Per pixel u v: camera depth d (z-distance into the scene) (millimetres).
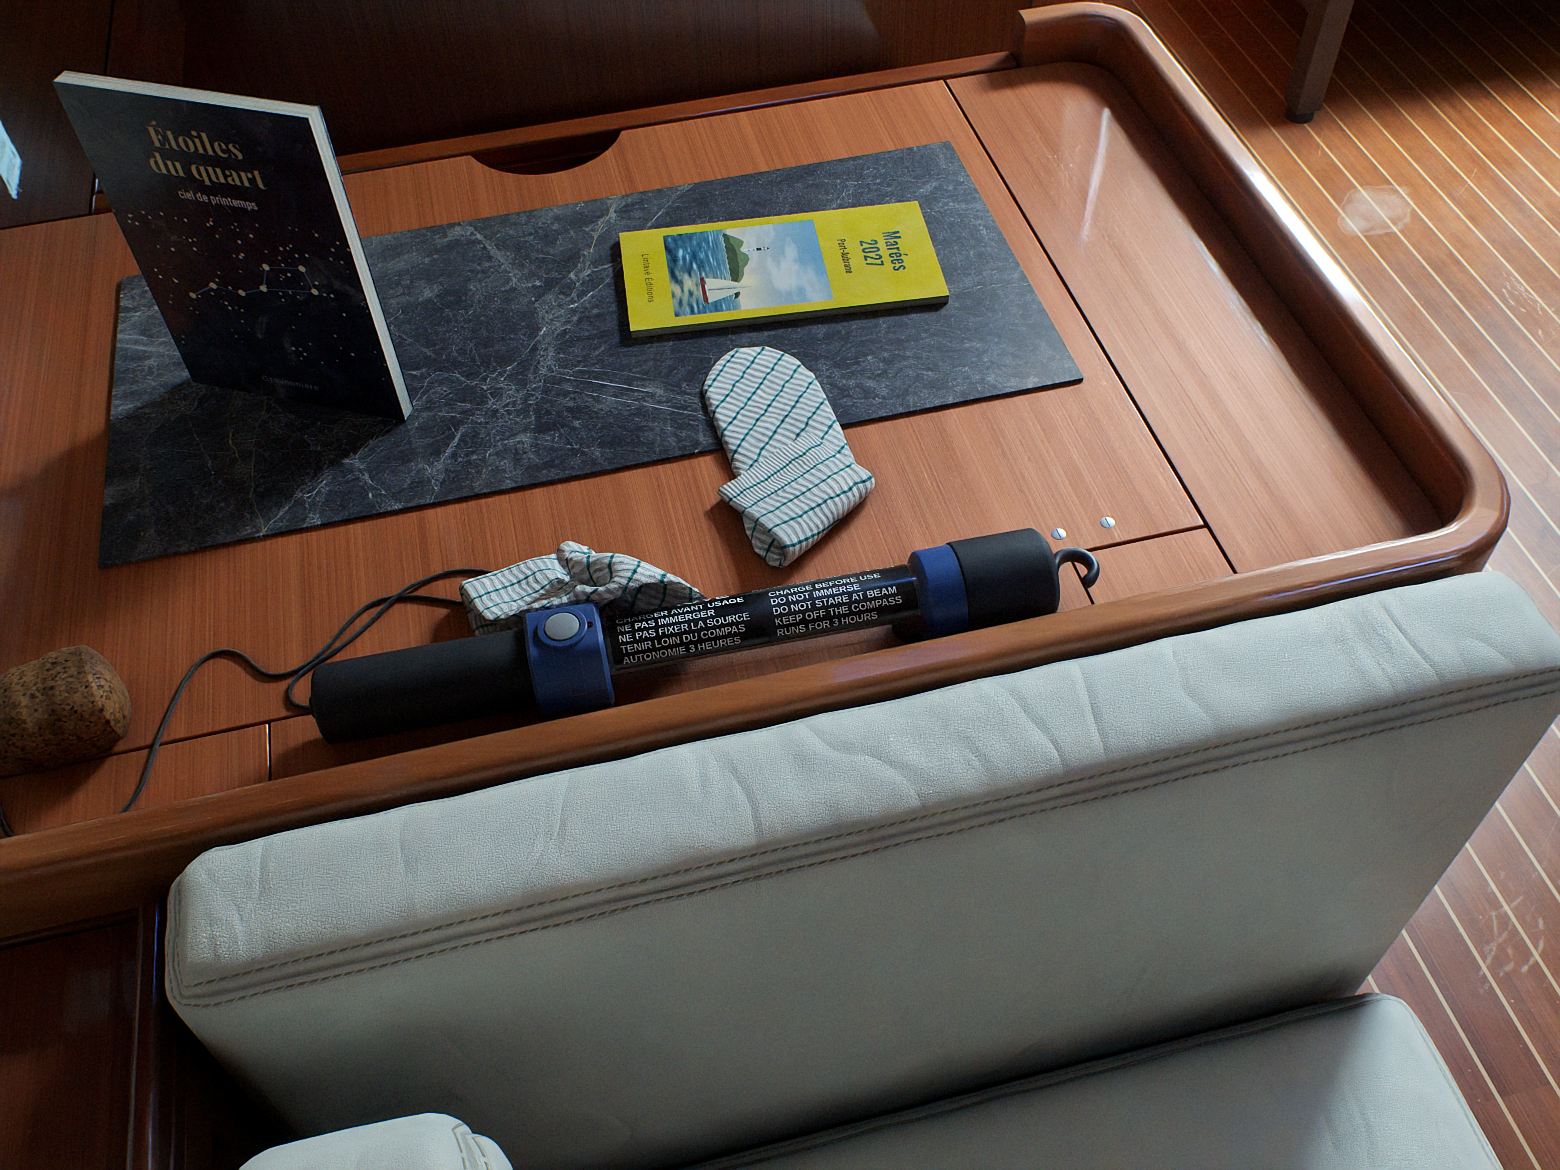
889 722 660
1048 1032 853
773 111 1073
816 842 629
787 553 772
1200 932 787
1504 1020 1377
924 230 961
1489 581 705
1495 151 2285
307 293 799
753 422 849
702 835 624
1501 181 2234
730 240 960
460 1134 569
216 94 716
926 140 1044
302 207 748
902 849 637
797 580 780
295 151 719
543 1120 763
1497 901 1457
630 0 1474
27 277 967
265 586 787
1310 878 767
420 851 622
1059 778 644
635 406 868
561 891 612
